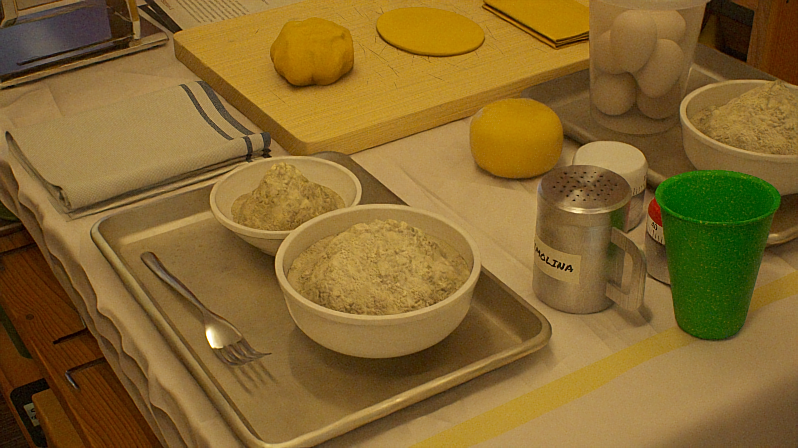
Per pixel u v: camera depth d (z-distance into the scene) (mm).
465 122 1147
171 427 844
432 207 1013
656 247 900
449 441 761
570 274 858
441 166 1074
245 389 807
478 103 1154
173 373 827
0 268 1735
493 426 772
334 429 741
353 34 1271
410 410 791
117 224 963
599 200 838
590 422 773
